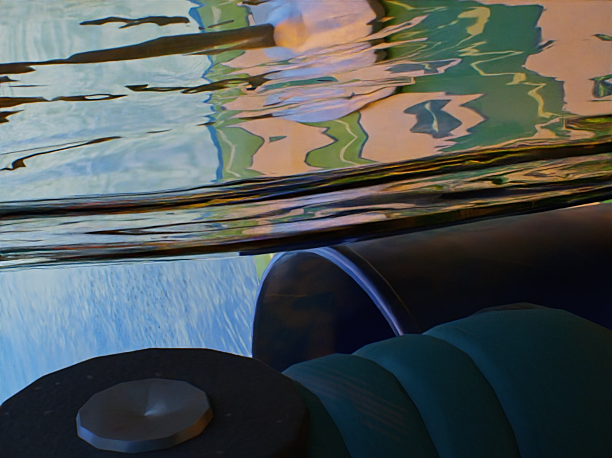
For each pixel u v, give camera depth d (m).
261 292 0.299
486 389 0.084
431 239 0.277
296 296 0.303
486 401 0.083
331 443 0.080
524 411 0.083
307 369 0.085
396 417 0.081
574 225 0.287
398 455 0.080
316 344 0.313
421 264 0.267
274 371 0.084
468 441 0.082
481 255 0.272
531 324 0.088
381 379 0.083
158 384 0.082
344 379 0.083
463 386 0.083
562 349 0.086
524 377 0.084
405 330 0.252
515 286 0.267
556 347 0.086
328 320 0.311
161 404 0.081
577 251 0.278
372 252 0.270
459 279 0.265
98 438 0.078
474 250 0.274
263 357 0.309
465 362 0.085
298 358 0.312
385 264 0.266
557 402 0.084
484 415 0.083
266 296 0.299
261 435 0.078
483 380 0.084
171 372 0.084
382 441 0.081
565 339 0.087
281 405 0.080
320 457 0.079
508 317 0.089
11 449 0.078
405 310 0.255
